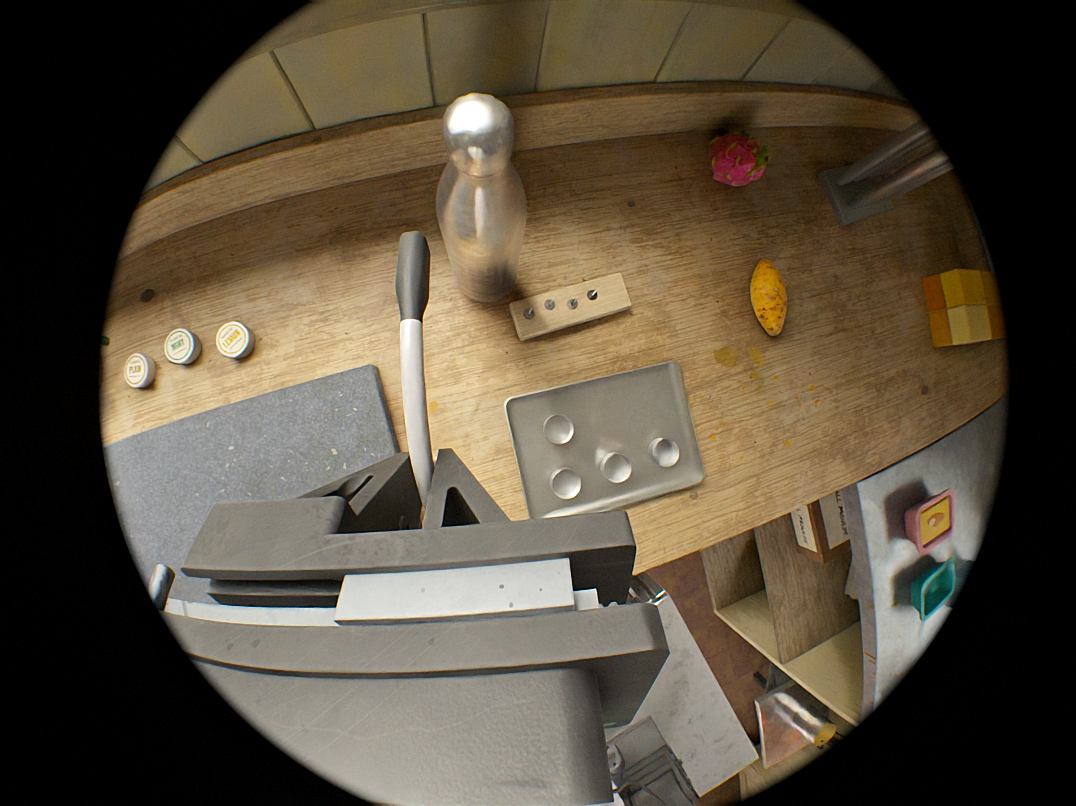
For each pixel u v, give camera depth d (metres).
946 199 0.698
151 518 0.406
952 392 0.656
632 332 0.553
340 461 0.452
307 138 0.410
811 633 1.011
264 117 0.368
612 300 0.530
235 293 0.470
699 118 0.559
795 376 0.593
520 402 0.517
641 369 0.536
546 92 0.461
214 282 0.465
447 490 0.109
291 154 0.413
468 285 0.449
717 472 0.561
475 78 0.415
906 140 0.470
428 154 0.495
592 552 0.067
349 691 0.052
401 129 0.434
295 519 0.072
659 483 0.542
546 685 0.053
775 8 0.366
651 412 0.547
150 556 0.401
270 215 0.482
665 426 0.549
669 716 0.578
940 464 0.640
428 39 0.347
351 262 0.497
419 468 0.112
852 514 0.623
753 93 0.517
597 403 0.535
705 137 0.596
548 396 0.524
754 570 1.379
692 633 1.429
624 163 0.569
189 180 0.384
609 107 0.493
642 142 0.576
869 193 0.568
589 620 0.057
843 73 0.513
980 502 0.663
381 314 0.499
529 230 0.538
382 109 0.420
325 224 0.494
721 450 0.564
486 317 0.521
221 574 0.065
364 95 0.391
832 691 0.832
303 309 0.483
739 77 0.507
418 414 0.108
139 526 0.401
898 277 0.647
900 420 0.626
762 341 0.587
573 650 0.054
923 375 0.643
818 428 0.594
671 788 0.412
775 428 0.581
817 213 0.623
